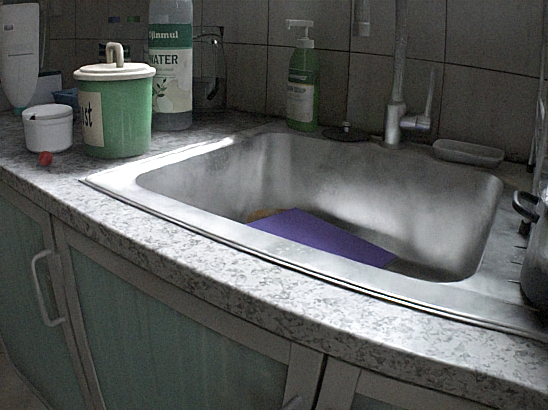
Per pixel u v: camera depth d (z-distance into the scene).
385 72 0.831
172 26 0.818
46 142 0.689
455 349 0.257
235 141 0.792
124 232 0.447
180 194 0.687
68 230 0.554
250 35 1.014
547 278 0.265
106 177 0.596
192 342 0.442
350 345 0.292
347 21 0.860
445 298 0.318
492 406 0.223
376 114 0.860
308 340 0.316
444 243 0.683
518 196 0.320
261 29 0.992
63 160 0.671
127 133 0.681
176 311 0.446
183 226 0.463
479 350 0.250
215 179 0.750
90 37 1.408
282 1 0.944
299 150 0.846
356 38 0.856
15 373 1.138
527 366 0.223
